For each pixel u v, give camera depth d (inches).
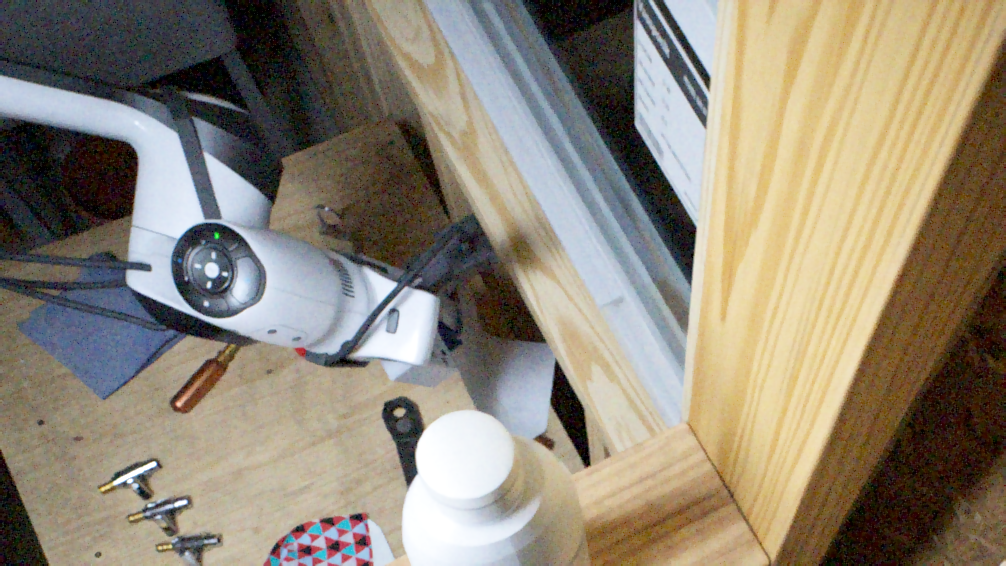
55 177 93.93
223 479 48.12
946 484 27.02
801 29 9.89
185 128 31.47
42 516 47.68
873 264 10.49
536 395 49.17
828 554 37.81
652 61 25.35
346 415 49.06
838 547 37.04
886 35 8.72
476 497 12.74
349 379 49.65
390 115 54.28
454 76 43.79
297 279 31.21
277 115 95.87
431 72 43.86
